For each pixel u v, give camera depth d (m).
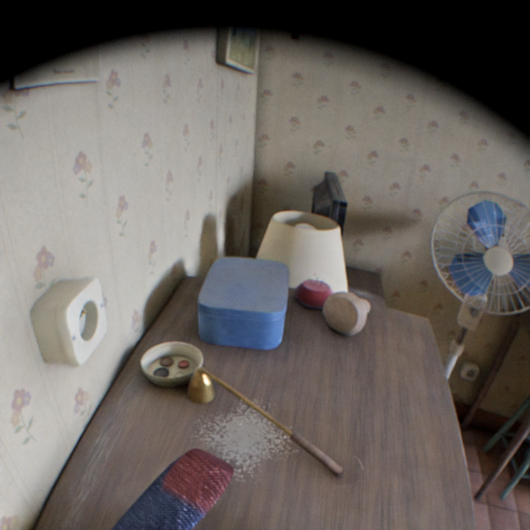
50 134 0.232
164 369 0.531
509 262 0.822
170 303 0.647
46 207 0.278
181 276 0.701
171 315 0.623
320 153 0.978
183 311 0.630
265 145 0.993
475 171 0.848
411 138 0.838
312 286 0.623
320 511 0.418
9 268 0.267
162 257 0.585
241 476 0.440
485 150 0.767
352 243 1.230
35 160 0.234
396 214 1.089
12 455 0.346
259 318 0.527
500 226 0.758
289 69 0.733
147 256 0.528
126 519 0.363
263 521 0.410
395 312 0.663
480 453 1.629
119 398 0.508
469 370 1.480
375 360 0.569
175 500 0.358
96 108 0.267
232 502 0.422
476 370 1.454
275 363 0.552
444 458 0.464
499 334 1.321
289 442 0.469
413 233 1.126
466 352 1.444
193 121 0.503
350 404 0.510
